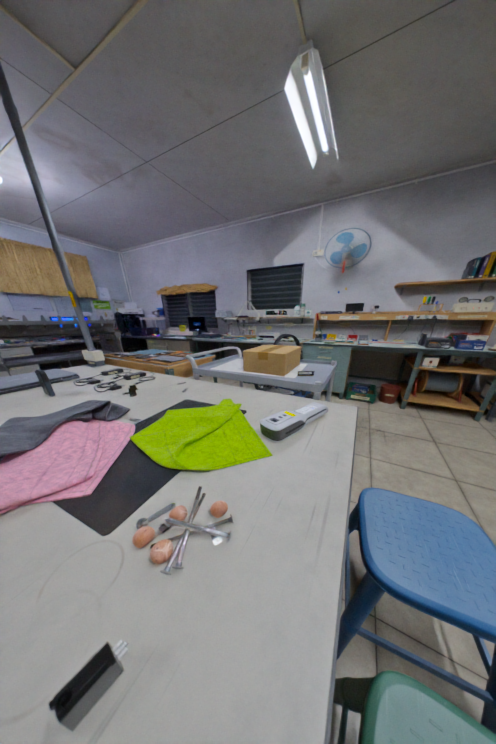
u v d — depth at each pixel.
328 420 0.555
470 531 0.492
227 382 2.787
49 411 0.619
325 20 0.864
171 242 3.188
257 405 0.654
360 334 2.450
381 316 2.111
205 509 0.298
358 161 1.644
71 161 1.627
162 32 0.898
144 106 1.210
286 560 0.235
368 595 0.434
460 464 1.208
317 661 0.166
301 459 0.403
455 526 0.504
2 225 2.547
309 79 1.020
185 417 0.549
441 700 0.276
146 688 0.154
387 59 0.996
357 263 2.042
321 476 0.359
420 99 1.179
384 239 2.050
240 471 0.372
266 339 2.635
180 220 2.612
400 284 1.955
